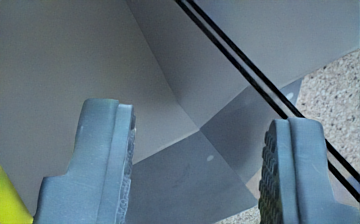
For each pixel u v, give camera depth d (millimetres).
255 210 2285
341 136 2272
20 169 603
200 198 1269
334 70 2074
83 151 189
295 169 190
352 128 2275
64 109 588
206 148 1202
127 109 204
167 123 652
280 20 644
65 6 534
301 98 2077
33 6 521
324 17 667
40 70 556
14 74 547
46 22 534
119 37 572
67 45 554
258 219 2321
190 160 1200
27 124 579
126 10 561
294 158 193
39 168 612
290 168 190
